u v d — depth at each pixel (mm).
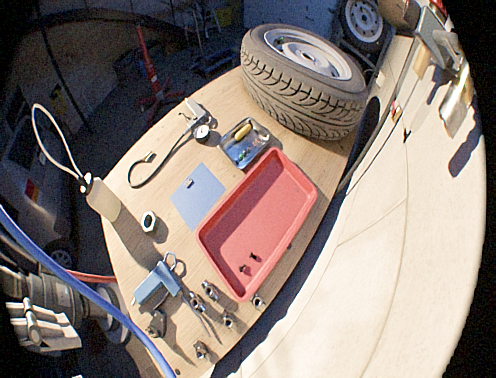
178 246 343
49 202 572
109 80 2262
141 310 274
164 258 316
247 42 431
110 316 747
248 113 513
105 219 363
